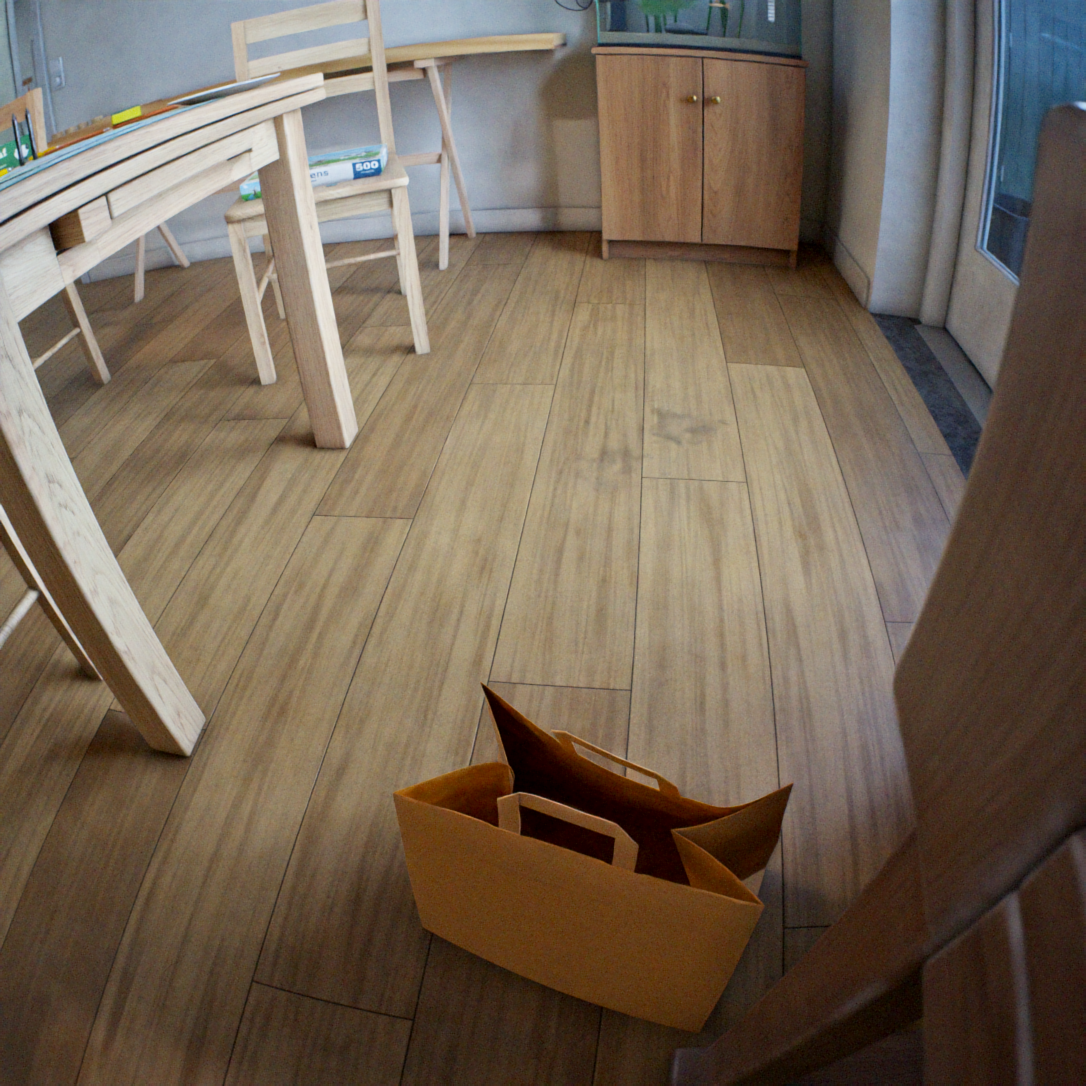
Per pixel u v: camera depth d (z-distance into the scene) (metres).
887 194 1.644
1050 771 0.083
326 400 1.375
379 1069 0.586
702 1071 0.487
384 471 1.379
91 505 1.373
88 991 0.615
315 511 1.298
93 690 0.987
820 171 2.188
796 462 1.333
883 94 1.497
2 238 0.470
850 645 0.989
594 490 1.296
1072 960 0.063
